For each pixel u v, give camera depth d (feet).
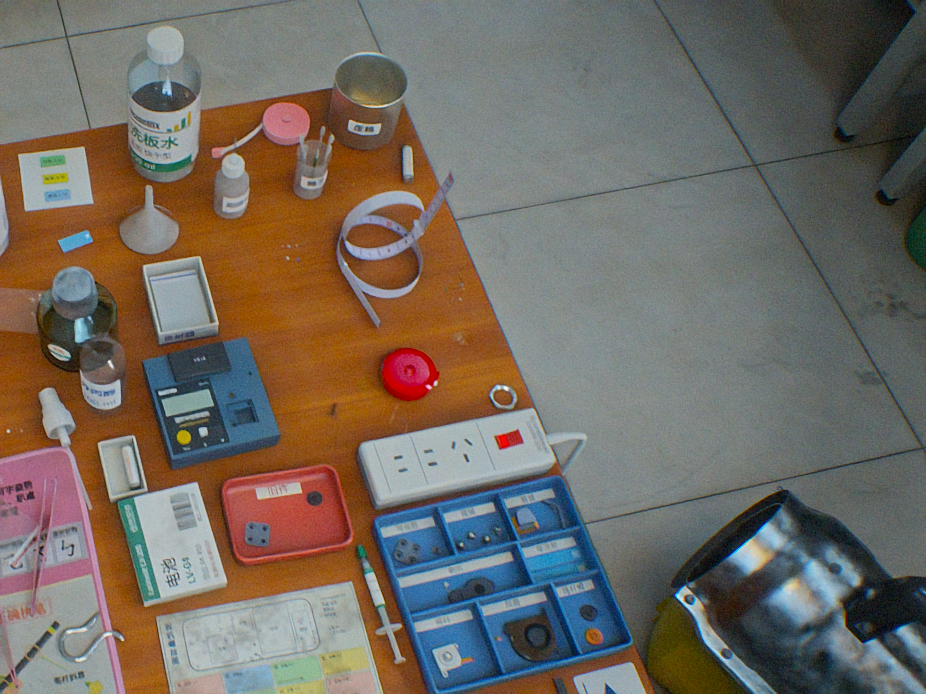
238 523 3.367
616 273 6.730
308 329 3.697
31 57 7.611
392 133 4.044
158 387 3.505
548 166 7.121
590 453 6.173
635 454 6.166
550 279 6.715
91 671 3.169
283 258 3.831
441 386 3.591
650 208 6.956
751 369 6.408
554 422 6.266
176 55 3.552
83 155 4.050
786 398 6.317
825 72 7.480
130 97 3.705
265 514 3.379
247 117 4.128
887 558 5.860
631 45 7.609
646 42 7.621
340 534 3.345
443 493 3.385
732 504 6.018
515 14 7.755
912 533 5.923
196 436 3.423
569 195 7.011
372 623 3.230
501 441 3.374
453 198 7.008
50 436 3.494
